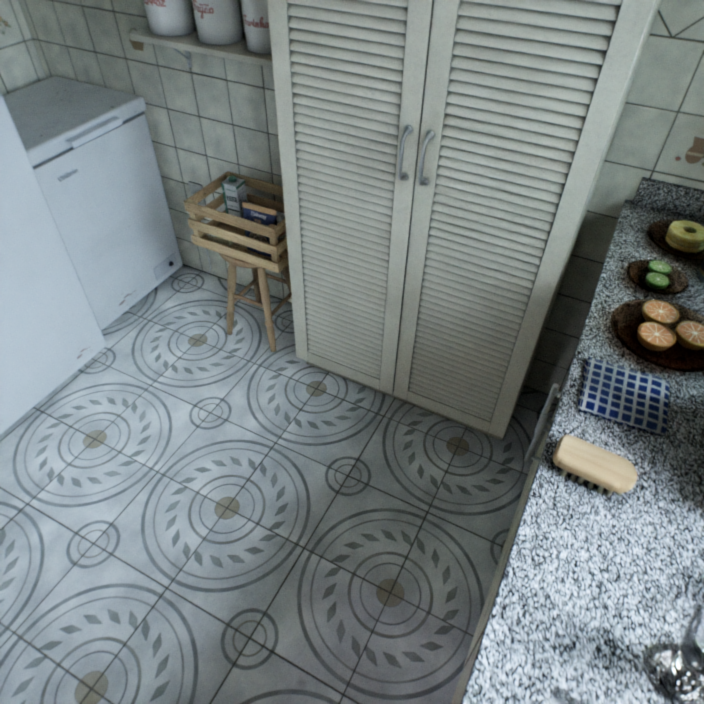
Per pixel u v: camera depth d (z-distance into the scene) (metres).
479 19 1.167
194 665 1.525
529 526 0.879
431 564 1.732
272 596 1.659
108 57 2.195
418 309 1.756
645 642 0.758
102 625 1.597
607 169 1.584
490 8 1.143
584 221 1.712
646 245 1.442
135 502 1.877
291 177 1.658
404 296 1.747
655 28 1.332
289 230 1.801
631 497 0.917
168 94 2.171
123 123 2.162
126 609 1.629
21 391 2.036
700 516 0.894
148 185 2.378
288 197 1.714
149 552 1.753
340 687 1.490
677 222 1.433
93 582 1.684
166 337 2.454
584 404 1.049
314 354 2.164
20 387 2.026
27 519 1.829
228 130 2.144
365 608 1.637
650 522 0.885
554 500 0.912
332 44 1.342
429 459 2.009
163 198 2.485
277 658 1.539
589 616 0.782
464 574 1.711
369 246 1.689
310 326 2.073
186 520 1.832
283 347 2.415
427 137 1.352
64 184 2.010
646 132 1.479
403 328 1.840
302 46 1.385
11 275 1.842
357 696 1.475
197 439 2.064
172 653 1.546
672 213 1.556
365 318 1.907
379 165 1.496
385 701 1.467
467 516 1.850
